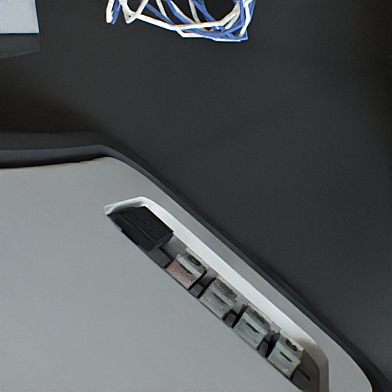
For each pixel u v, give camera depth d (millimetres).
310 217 152
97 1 157
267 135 153
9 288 61
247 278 130
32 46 60
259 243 155
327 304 153
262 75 152
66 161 114
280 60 151
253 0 149
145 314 79
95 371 60
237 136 154
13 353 53
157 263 108
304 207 152
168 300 89
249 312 111
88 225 91
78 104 160
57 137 116
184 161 157
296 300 142
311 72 150
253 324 110
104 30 158
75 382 56
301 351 114
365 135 149
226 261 130
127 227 109
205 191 156
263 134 153
